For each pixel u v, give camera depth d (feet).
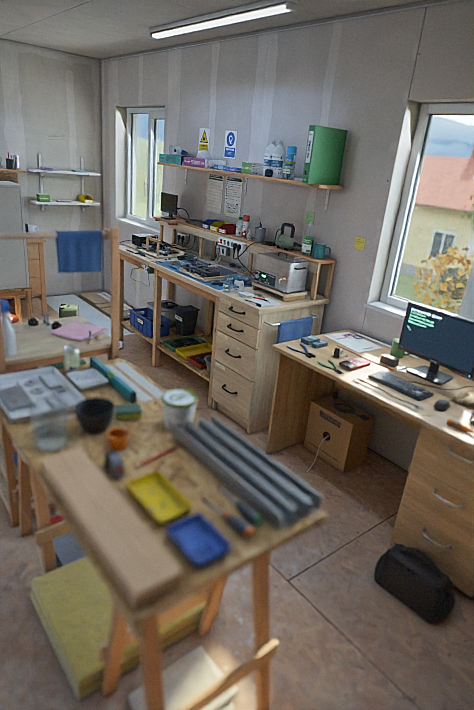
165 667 5.817
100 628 5.848
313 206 10.799
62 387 6.481
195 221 13.579
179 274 11.659
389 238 9.817
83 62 16.797
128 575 3.598
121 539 3.919
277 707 5.511
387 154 9.193
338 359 8.846
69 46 15.351
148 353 14.601
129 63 15.691
